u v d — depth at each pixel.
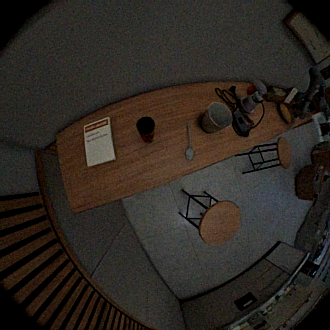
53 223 0.292
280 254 1.115
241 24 0.104
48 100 0.176
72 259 0.286
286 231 1.516
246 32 0.129
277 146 0.774
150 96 0.367
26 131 0.191
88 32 0.083
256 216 1.430
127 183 0.341
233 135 0.388
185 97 0.380
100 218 0.706
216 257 1.323
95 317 0.127
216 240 0.647
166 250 1.269
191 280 1.258
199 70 0.320
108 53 0.161
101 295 0.275
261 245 1.417
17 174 0.183
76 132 0.332
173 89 0.378
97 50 0.138
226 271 1.321
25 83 0.075
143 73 0.275
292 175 1.601
